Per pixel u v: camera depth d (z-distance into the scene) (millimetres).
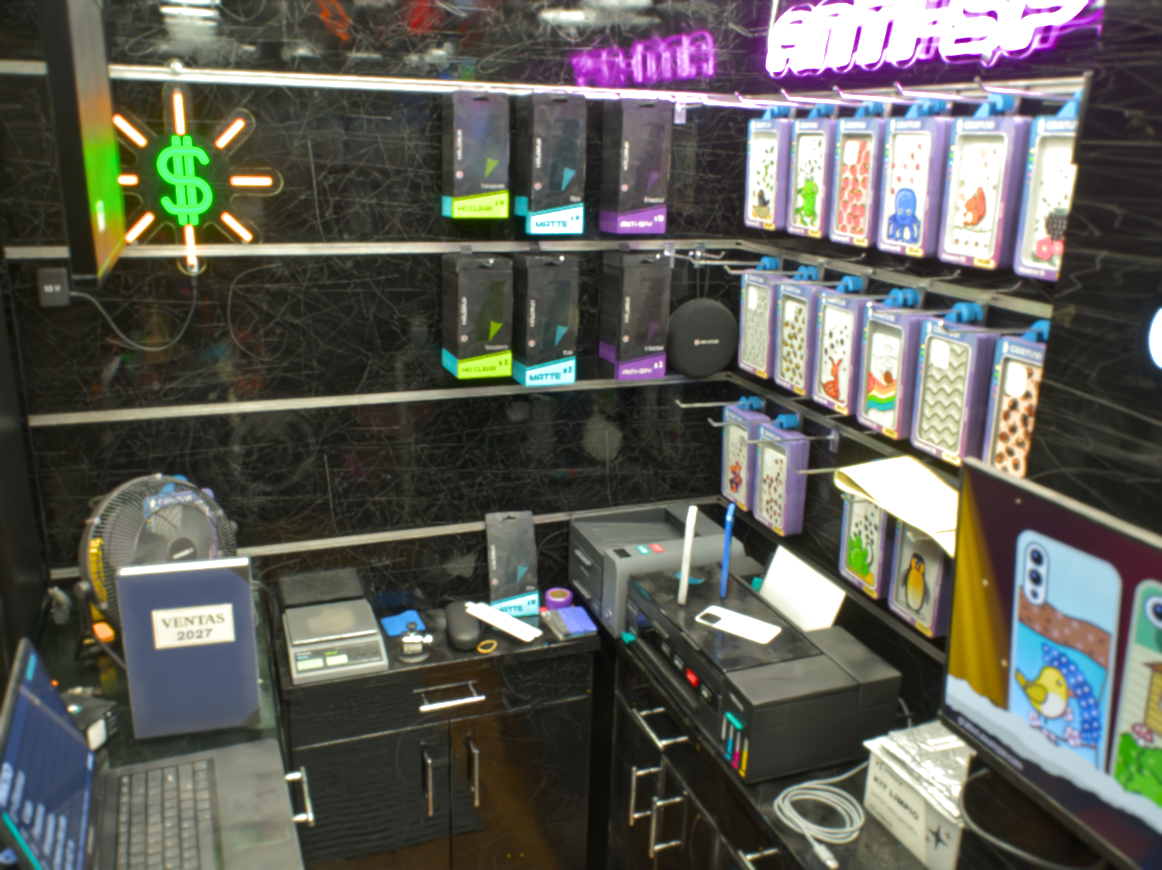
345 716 1816
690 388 2119
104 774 1248
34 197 1583
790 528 1886
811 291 1729
